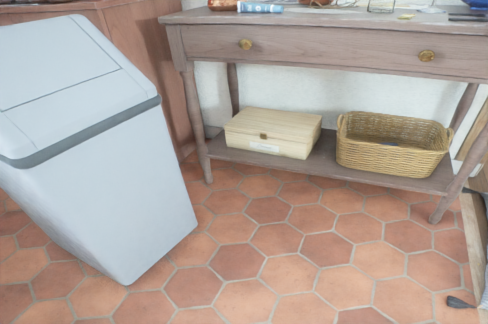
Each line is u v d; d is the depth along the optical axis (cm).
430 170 97.8
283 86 128.4
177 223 98.0
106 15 84.7
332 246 100.3
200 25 80.2
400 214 110.9
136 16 95.5
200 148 116.6
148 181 79.7
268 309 82.1
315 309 81.4
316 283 88.6
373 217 110.5
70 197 61.2
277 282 89.6
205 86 141.5
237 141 118.8
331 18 66.9
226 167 141.1
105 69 63.5
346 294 84.8
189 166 142.9
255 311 81.7
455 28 59.7
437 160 93.4
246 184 130.2
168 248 98.9
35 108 52.5
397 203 115.9
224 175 136.0
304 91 126.8
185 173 138.4
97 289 88.7
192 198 123.9
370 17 66.6
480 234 100.1
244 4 76.4
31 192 60.6
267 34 76.3
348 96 121.8
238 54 83.1
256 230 108.1
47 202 59.0
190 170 140.2
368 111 123.5
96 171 64.6
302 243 102.1
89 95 59.5
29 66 54.3
